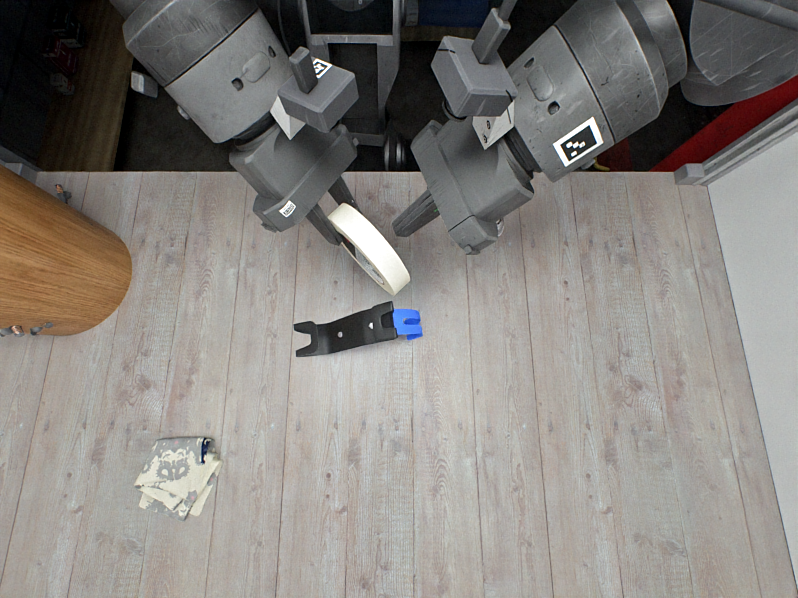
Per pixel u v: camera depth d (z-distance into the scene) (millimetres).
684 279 532
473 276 533
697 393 494
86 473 472
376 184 568
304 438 482
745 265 505
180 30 176
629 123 187
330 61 530
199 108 209
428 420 487
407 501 464
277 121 224
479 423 486
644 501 463
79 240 439
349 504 463
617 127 189
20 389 497
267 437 482
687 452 477
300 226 552
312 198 278
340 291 528
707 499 464
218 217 556
